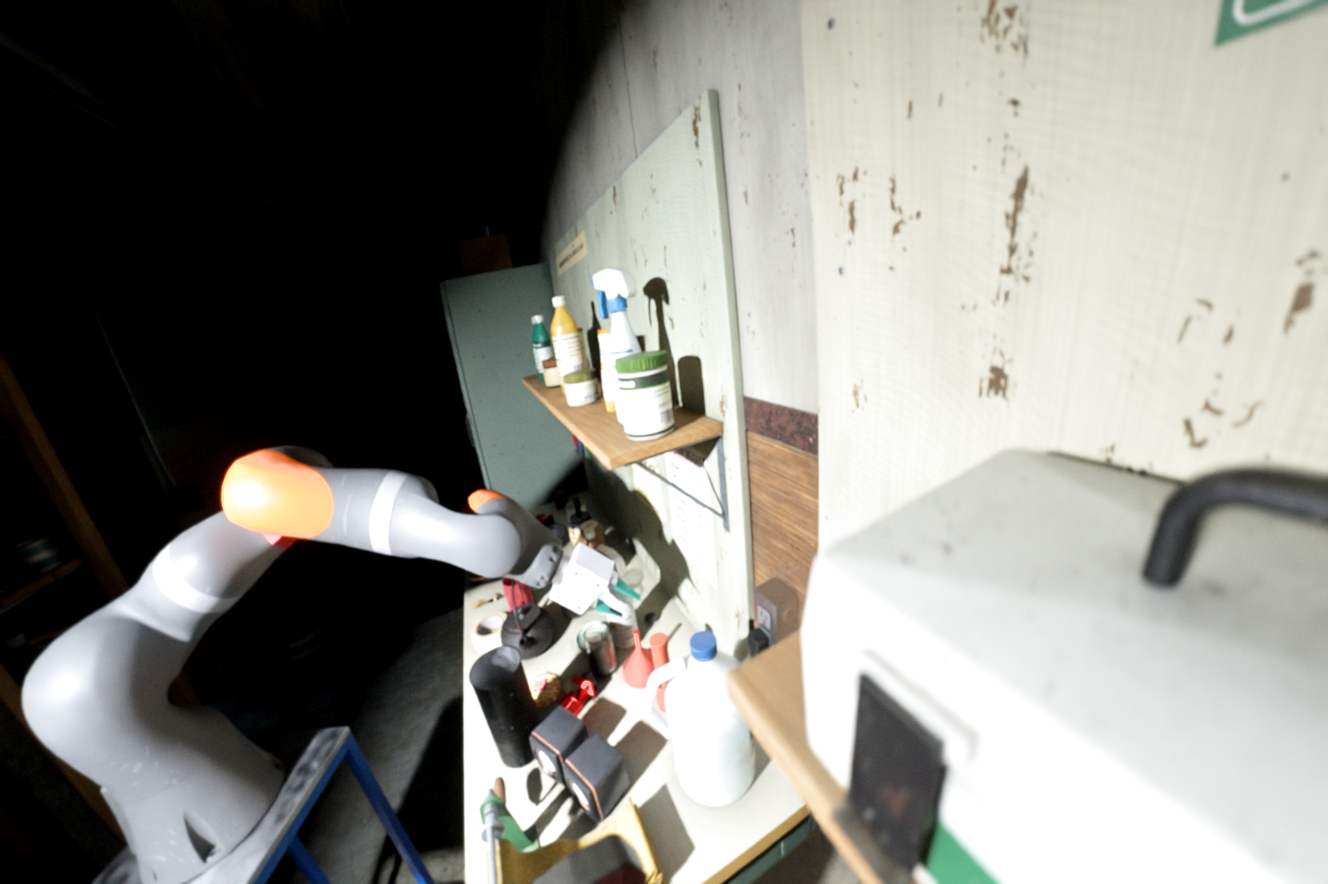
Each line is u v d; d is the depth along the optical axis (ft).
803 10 1.167
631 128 2.552
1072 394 0.809
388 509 2.147
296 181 10.559
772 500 2.112
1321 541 0.383
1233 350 0.584
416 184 10.219
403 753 5.993
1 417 9.788
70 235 7.495
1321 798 0.210
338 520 2.050
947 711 0.364
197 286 8.417
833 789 0.576
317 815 5.193
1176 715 0.271
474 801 2.315
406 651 8.164
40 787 2.516
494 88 7.178
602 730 2.672
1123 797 0.247
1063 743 0.282
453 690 7.079
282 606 9.108
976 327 0.966
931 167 0.966
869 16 0.995
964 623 0.395
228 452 8.408
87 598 10.239
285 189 10.673
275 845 2.201
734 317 2.002
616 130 2.763
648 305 2.814
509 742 2.392
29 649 3.175
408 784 5.520
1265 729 0.248
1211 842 0.210
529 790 2.347
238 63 7.373
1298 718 0.249
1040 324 0.836
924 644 0.393
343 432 13.898
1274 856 0.194
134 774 1.883
